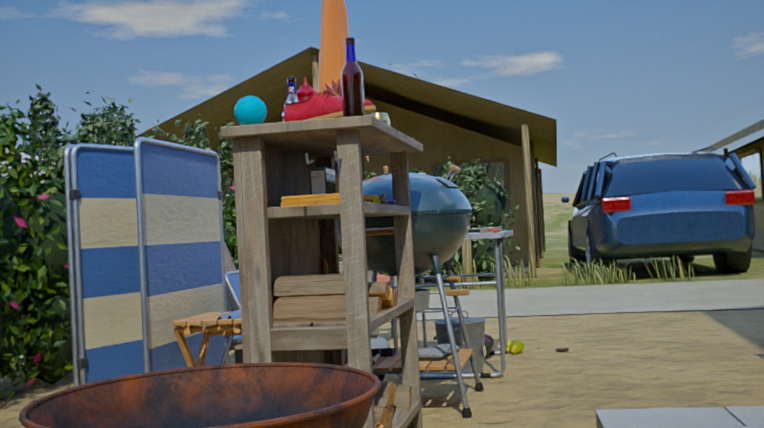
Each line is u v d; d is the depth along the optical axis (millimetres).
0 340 3967
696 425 2464
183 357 3459
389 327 6263
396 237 3060
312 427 1363
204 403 1862
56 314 4320
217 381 1888
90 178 3334
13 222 4117
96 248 3339
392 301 2695
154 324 3222
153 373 1849
